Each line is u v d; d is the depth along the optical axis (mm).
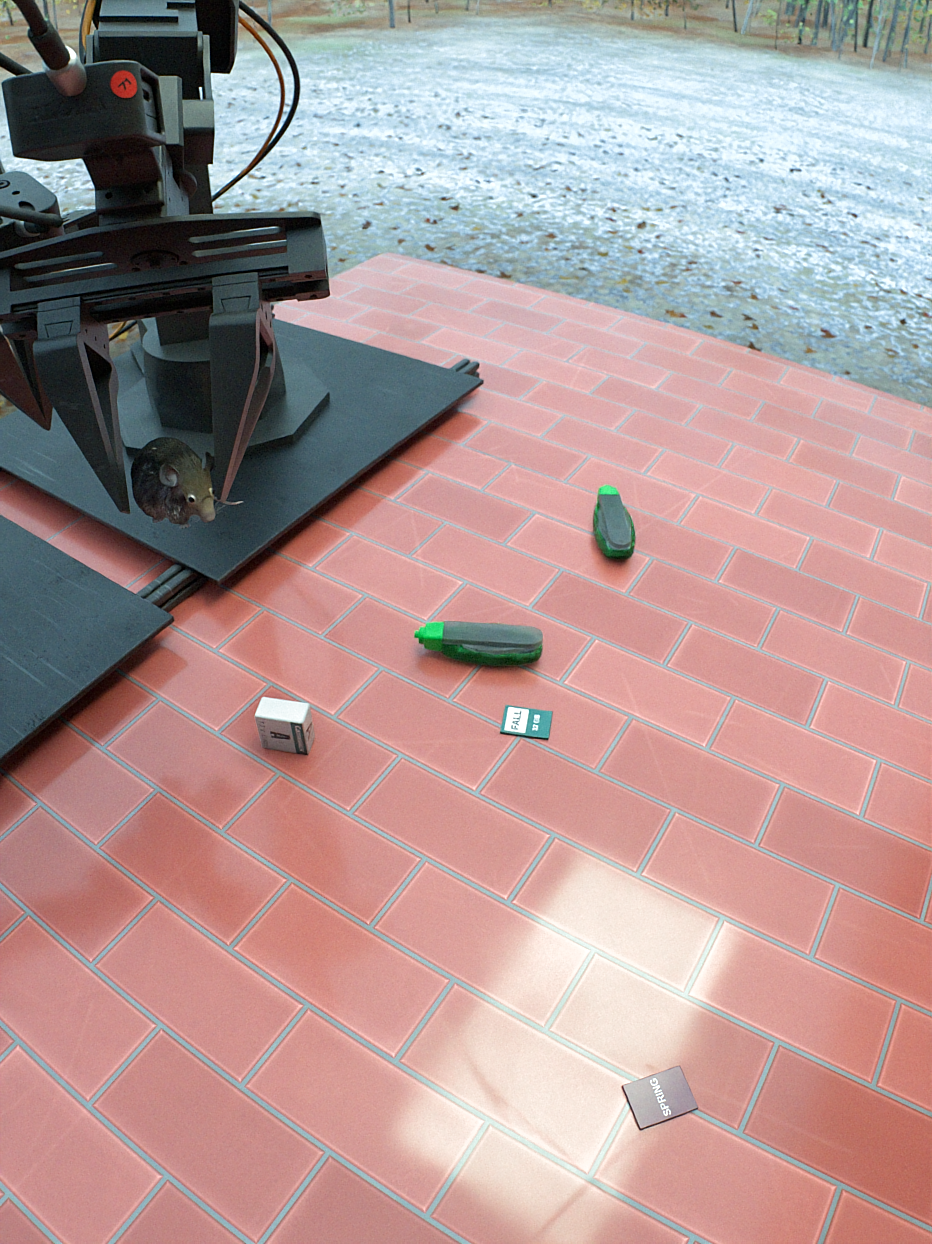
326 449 759
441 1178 352
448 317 1042
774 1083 386
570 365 952
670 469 798
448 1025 411
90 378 329
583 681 594
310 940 444
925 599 668
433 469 785
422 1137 367
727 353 997
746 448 833
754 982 428
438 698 579
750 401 908
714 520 739
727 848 493
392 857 486
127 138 249
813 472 805
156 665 593
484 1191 348
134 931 441
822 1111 374
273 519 680
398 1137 366
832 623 644
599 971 435
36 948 427
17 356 467
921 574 693
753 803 518
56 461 741
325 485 717
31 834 482
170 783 518
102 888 459
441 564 684
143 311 355
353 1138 365
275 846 488
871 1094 379
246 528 671
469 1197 346
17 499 741
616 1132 370
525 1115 376
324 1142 363
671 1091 383
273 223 329
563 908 464
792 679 599
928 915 455
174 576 640
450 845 493
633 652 616
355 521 723
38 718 518
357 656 606
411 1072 391
